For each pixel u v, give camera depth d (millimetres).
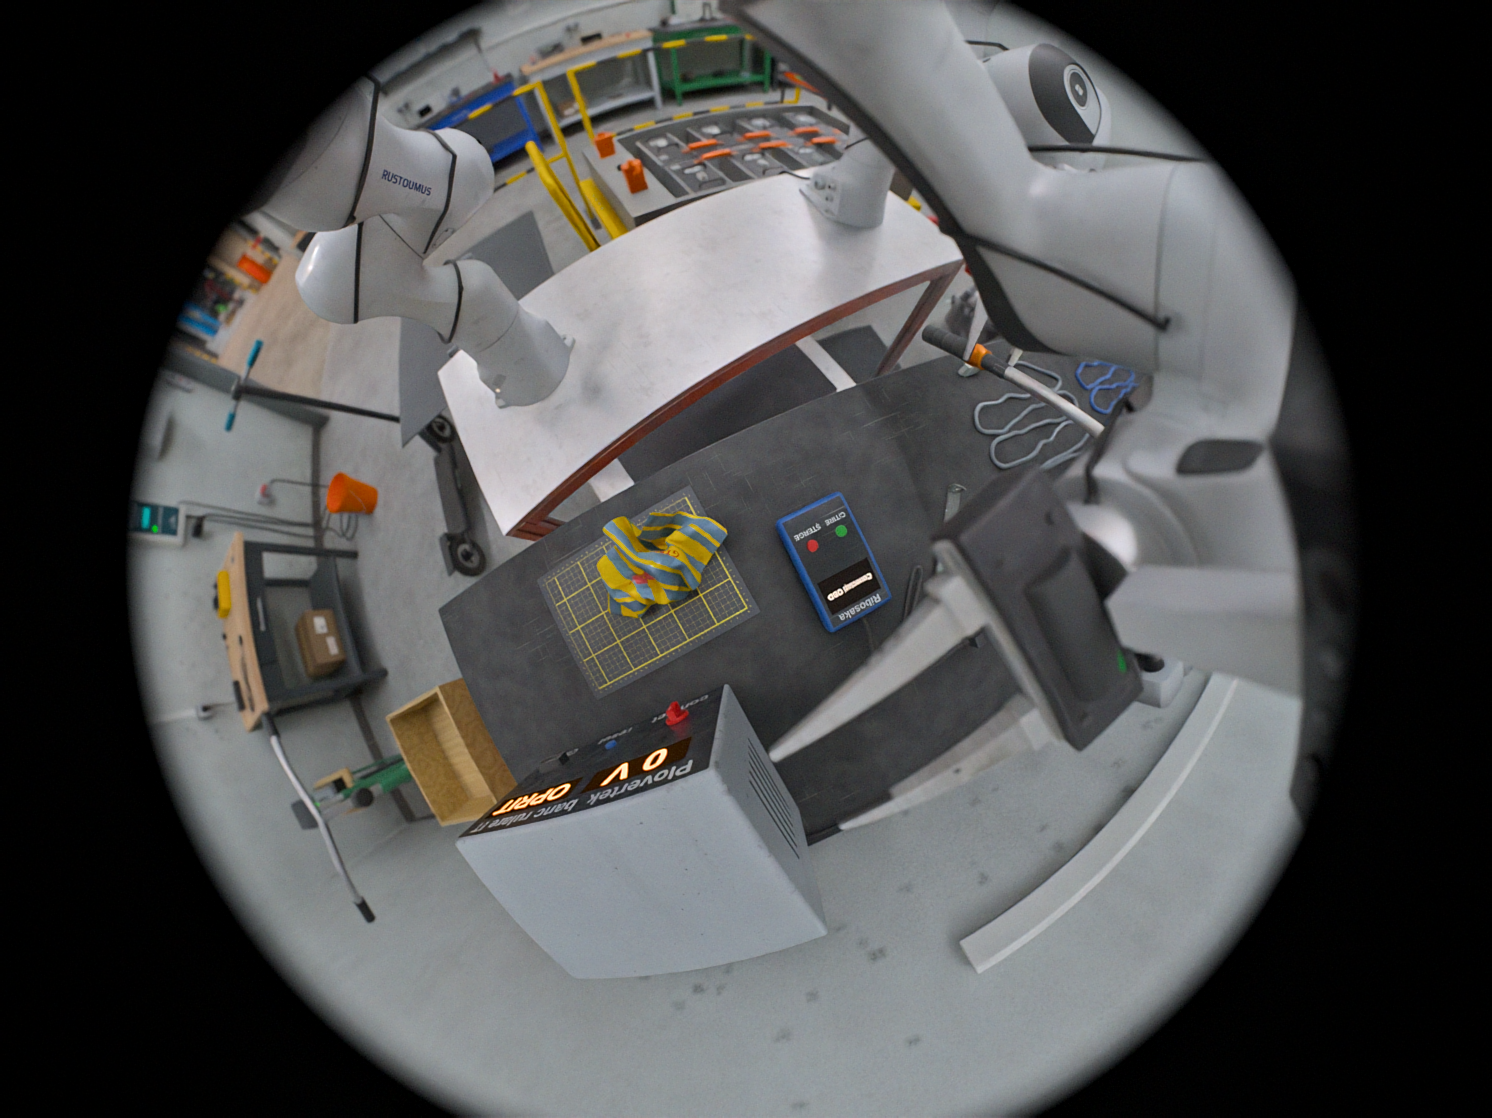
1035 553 95
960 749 125
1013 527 97
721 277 473
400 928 335
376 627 1325
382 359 1419
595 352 464
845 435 485
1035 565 96
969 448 487
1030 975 114
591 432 457
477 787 648
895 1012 147
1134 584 69
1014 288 97
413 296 189
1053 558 93
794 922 218
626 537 417
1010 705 121
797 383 1136
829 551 444
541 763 375
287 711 745
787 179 494
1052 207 58
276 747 265
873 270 477
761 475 481
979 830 323
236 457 651
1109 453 87
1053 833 244
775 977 239
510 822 239
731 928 217
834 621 439
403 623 1329
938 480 483
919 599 473
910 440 486
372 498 1316
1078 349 96
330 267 98
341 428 1392
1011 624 102
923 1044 102
